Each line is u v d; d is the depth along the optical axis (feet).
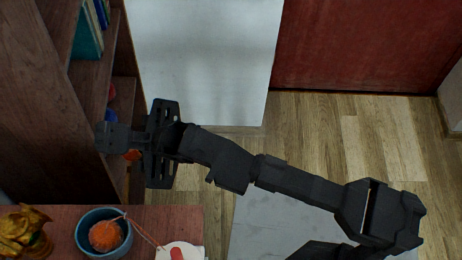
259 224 3.581
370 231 2.065
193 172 6.234
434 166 6.819
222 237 5.834
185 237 3.245
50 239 3.044
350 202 2.102
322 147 6.718
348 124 6.990
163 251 3.043
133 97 5.066
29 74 2.549
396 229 2.103
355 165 6.641
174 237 3.234
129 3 4.381
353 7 5.698
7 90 2.667
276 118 6.864
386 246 2.125
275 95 7.077
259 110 6.163
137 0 4.354
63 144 3.255
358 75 6.947
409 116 7.228
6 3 2.093
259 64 5.308
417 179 6.664
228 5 4.474
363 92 7.332
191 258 3.045
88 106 3.709
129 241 3.015
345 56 6.533
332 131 6.885
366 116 7.113
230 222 5.949
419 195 6.535
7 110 2.846
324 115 7.013
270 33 4.859
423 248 6.135
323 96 7.195
